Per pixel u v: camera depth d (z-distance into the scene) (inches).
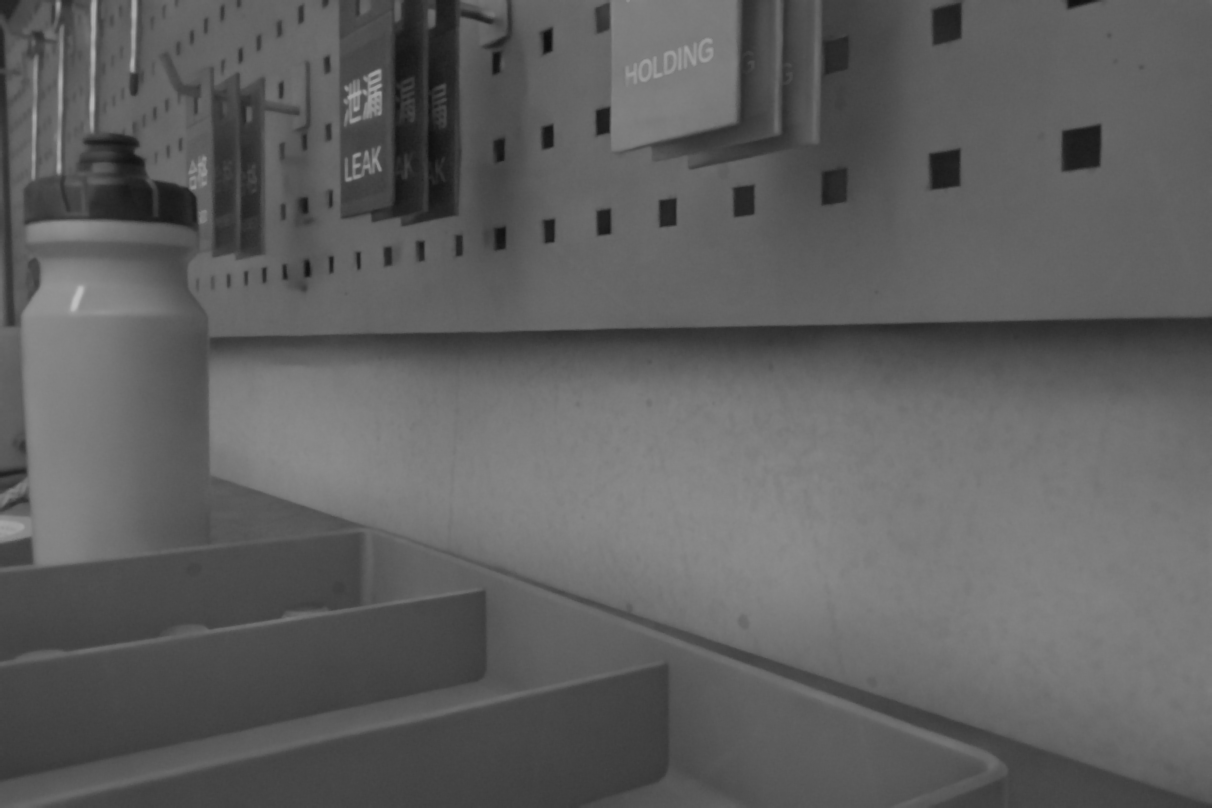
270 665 12.25
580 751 10.06
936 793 6.98
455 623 13.57
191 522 17.95
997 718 12.54
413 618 13.24
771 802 9.47
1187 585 10.73
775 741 9.40
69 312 16.75
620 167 15.52
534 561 20.60
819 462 14.63
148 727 11.52
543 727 9.82
